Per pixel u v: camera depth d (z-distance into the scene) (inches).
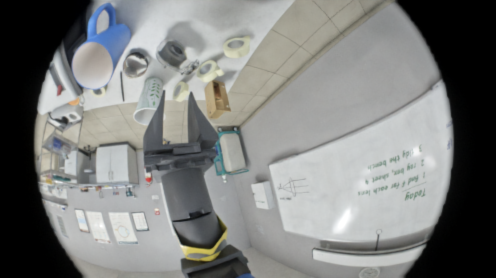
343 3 13.55
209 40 8.11
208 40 8.08
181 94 11.20
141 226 70.82
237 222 113.17
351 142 35.57
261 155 84.94
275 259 74.95
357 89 30.77
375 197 25.81
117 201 67.02
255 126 87.98
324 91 43.07
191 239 3.97
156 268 58.07
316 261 43.50
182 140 104.53
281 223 70.56
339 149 40.09
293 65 48.38
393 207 18.02
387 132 22.91
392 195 19.62
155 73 9.32
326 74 40.40
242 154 96.42
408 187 14.02
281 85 62.78
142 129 66.50
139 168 88.33
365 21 15.43
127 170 65.18
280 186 70.06
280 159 69.91
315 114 48.69
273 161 75.11
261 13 6.30
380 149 25.62
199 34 7.25
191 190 4.89
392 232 14.51
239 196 120.41
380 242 17.79
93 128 40.27
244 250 103.15
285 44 36.41
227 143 93.73
